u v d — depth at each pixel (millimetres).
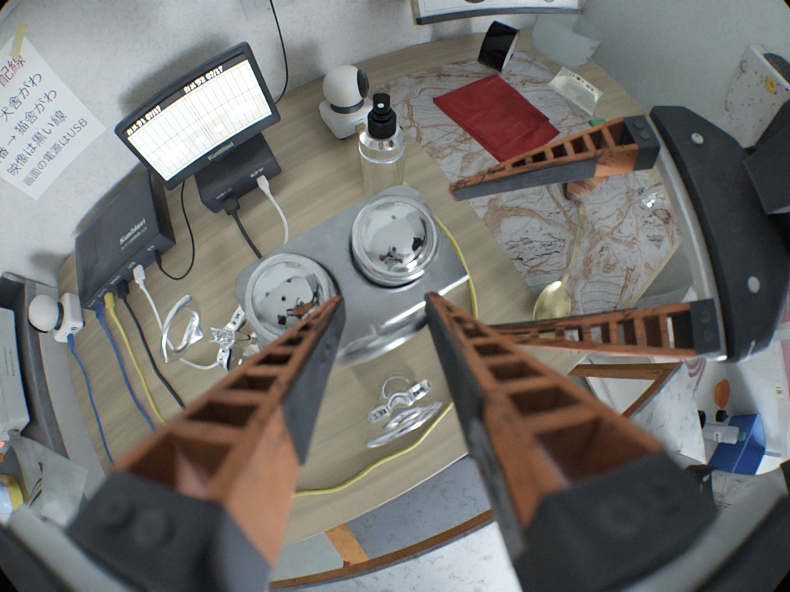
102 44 152
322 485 289
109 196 345
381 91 423
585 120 431
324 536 917
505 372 52
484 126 404
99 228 309
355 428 308
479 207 373
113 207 317
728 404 561
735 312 54
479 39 482
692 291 655
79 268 293
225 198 342
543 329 96
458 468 784
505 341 61
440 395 319
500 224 368
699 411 542
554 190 386
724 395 559
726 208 60
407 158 390
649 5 314
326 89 316
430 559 343
